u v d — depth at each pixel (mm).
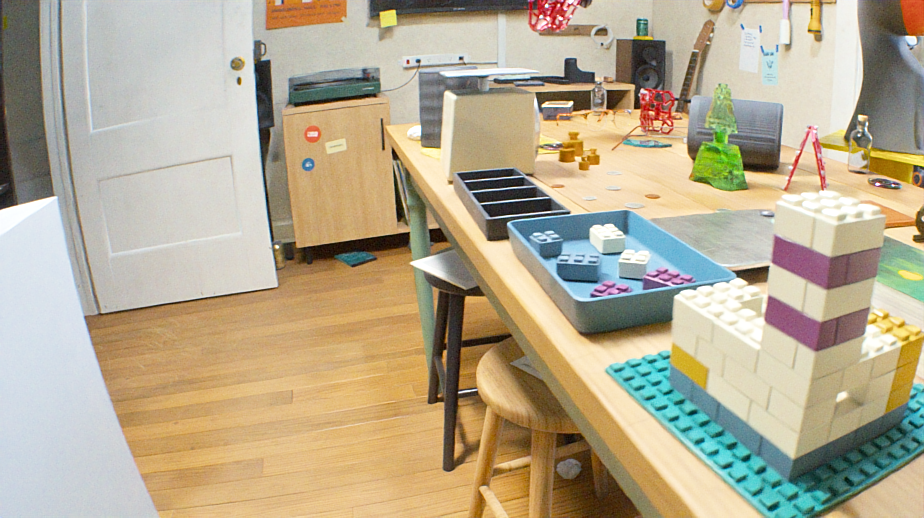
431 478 1371
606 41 3320
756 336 297
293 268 2609
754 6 2550
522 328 498
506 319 729
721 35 2820
